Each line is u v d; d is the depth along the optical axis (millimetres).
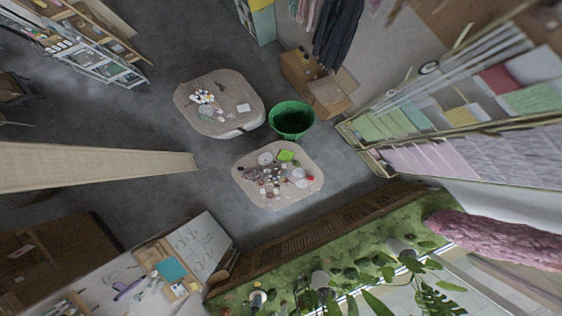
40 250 1549
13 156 753
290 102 1553
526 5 536
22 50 2316
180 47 2323
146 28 2333
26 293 1397
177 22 2337
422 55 963
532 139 750
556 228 1022
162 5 2346
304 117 1838
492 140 888
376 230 1576
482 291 1124
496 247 1060
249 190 1504
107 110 2287
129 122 2281
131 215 2233
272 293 1502
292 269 1556
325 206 2243
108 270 1190
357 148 2225
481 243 1112
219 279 1756
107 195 2242
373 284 1245
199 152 2267
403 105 1209
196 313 1466
